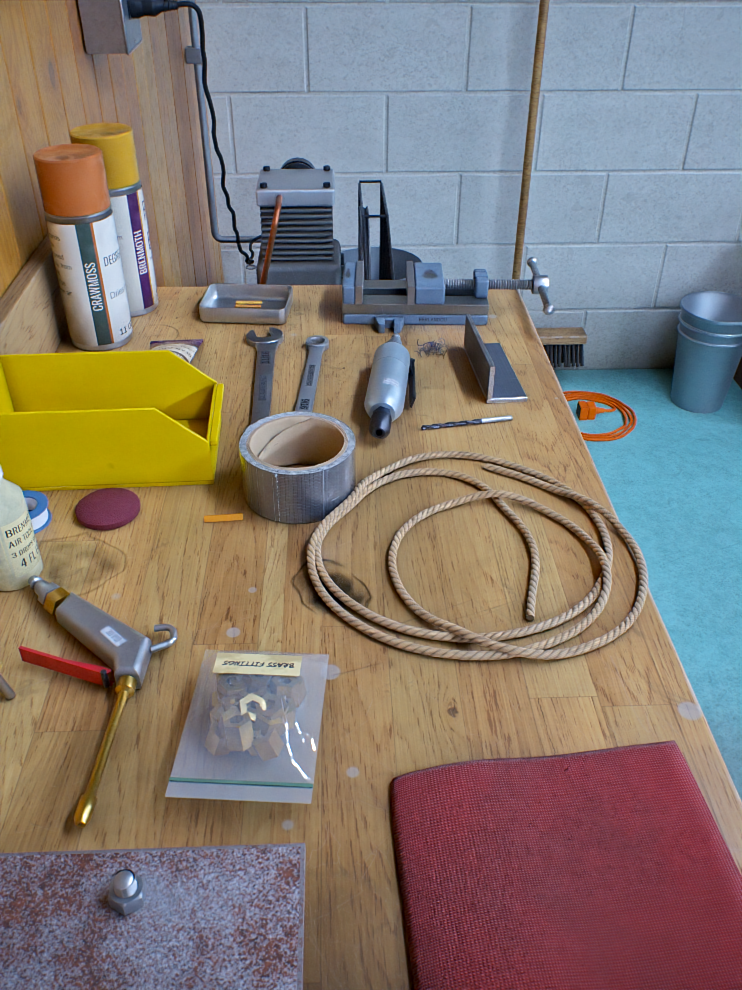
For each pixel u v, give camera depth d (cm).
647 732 54.2
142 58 151.8
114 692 56.7
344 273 101.1
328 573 66.1
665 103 232.1
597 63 225.8
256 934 36.8
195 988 35.0
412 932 43.7
